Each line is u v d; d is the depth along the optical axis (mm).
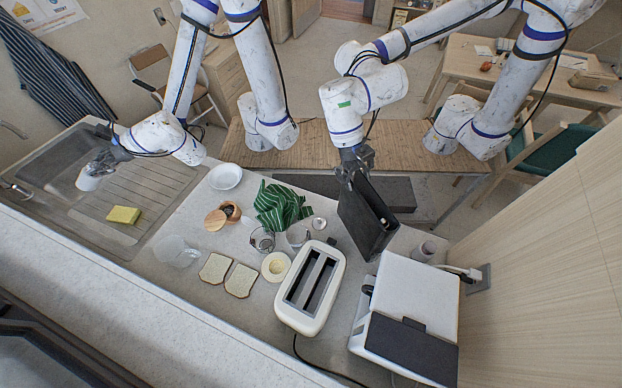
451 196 2118
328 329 787
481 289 631
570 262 414
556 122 2694
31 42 1320
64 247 793
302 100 2951
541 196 537
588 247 392
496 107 942
